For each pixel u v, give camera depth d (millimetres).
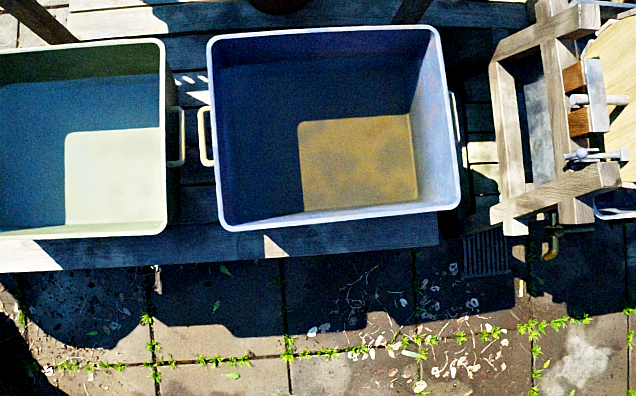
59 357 1341
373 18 1262
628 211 837
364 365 1442
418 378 1464
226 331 1403
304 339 1427
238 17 1224
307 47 870
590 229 1050
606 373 1533
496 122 1062
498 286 1499
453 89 1363
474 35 1526
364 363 1443
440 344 1471
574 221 782
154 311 1382
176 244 990
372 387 1442
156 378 1372
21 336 1334
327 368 1430
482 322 1488
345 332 1441
